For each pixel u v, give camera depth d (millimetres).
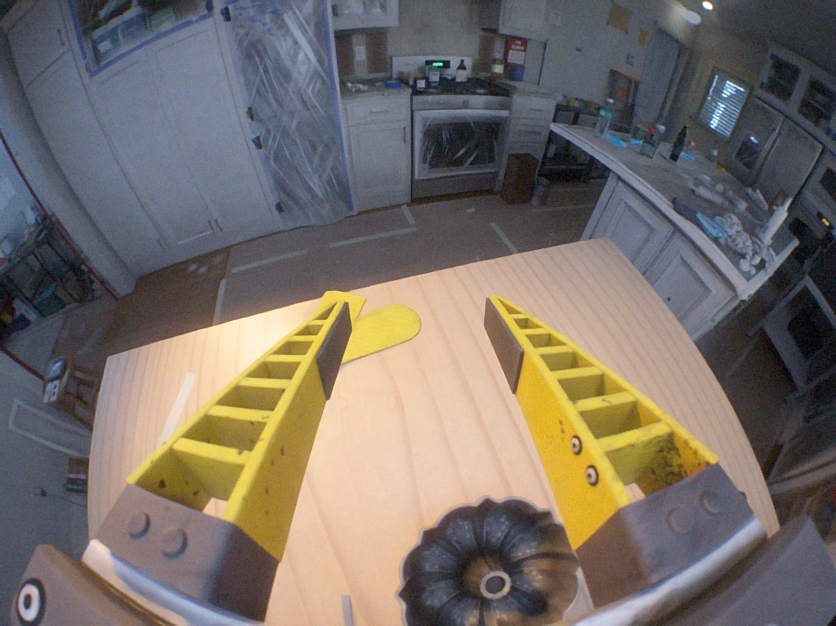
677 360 537
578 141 997
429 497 405
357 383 533
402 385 531
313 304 650
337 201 1900
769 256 501
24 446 421
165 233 1603
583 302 654
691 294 713
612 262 751
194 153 1306
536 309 641
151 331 1441
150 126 1037
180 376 520
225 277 1727
